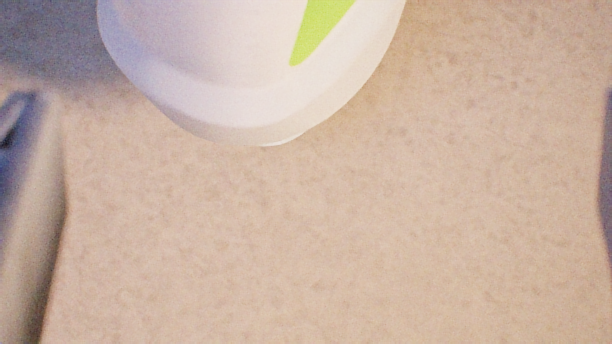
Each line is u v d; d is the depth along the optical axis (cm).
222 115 32.6
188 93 32.5
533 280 38.5
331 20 31.9
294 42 30.9
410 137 39.8
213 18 29.6
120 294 37.6
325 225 38.7
